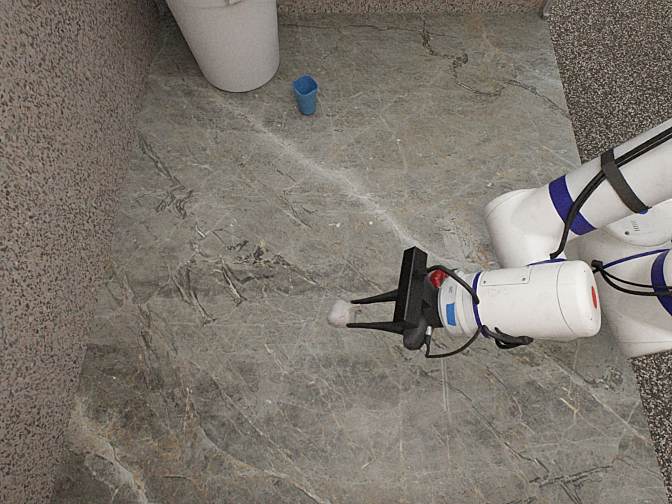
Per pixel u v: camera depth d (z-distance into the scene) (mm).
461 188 1189
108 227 1118
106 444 947
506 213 712
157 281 1089
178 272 1098
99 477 923
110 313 1058
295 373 1002
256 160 1227
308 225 1148
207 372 1004
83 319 1012
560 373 1000
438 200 1175
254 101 1308
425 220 1152
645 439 948
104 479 922
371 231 1140
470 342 602
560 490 910
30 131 839
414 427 957
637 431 954
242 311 1059
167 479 921
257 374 1001
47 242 887
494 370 1003
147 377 1000
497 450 939
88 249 1030
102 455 939
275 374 1001
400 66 1359
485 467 927
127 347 1027
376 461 931
